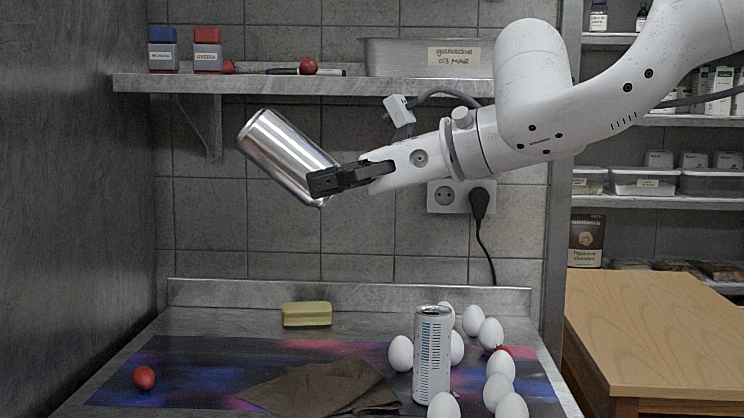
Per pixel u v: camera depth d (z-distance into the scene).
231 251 1.446
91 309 1.126
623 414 1.505
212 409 0.979
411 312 1.413
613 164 3.262
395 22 1.356
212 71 1.177
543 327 1.431
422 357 0.984
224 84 1.119
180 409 0.977
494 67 0.702
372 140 1.395
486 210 1.366
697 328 1.842
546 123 0.634
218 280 1.419
